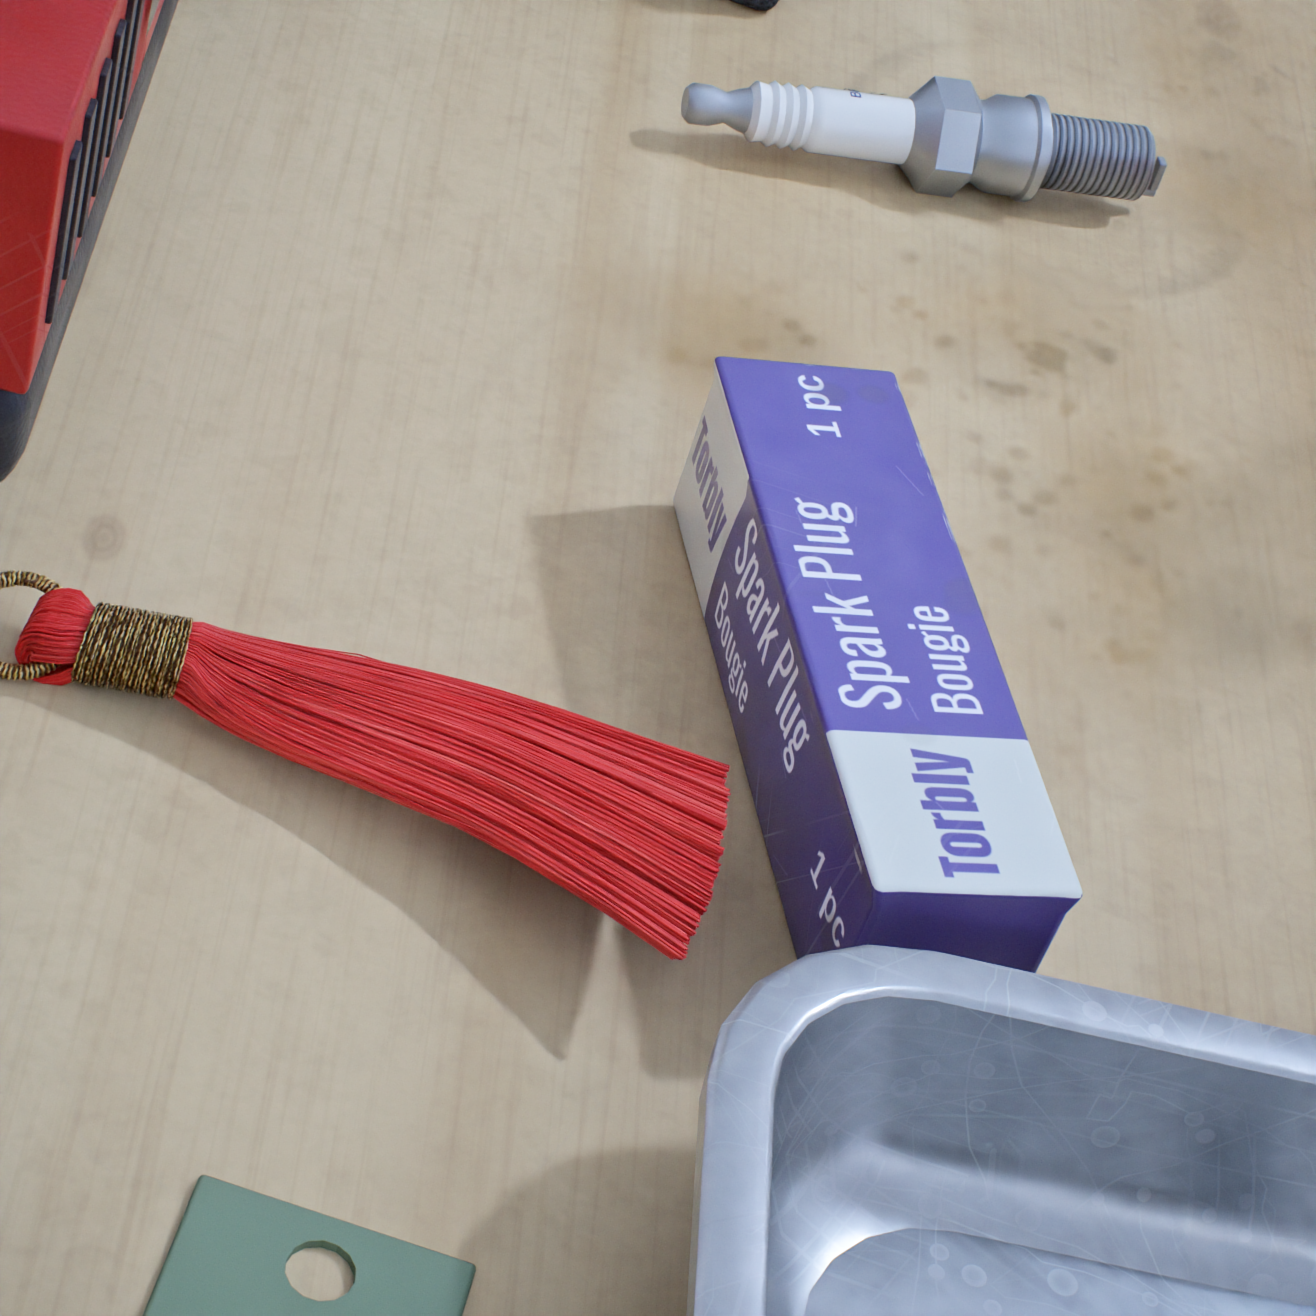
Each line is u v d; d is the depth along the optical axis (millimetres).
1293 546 438
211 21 464
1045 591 415
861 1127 326
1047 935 340
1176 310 475
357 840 349
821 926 345
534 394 418
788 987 311
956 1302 320
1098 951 367
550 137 465
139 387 398
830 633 357
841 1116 323
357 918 341
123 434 390
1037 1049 320
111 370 399
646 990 344
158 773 349
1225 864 385
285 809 350
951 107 470
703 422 396
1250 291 485
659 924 333
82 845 338
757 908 358
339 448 399
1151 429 450
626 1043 338
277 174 440
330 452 398
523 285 436
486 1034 334
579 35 489
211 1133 315
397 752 347
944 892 331
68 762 347
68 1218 303
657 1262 317
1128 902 375
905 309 456
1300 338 478
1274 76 538
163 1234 304
